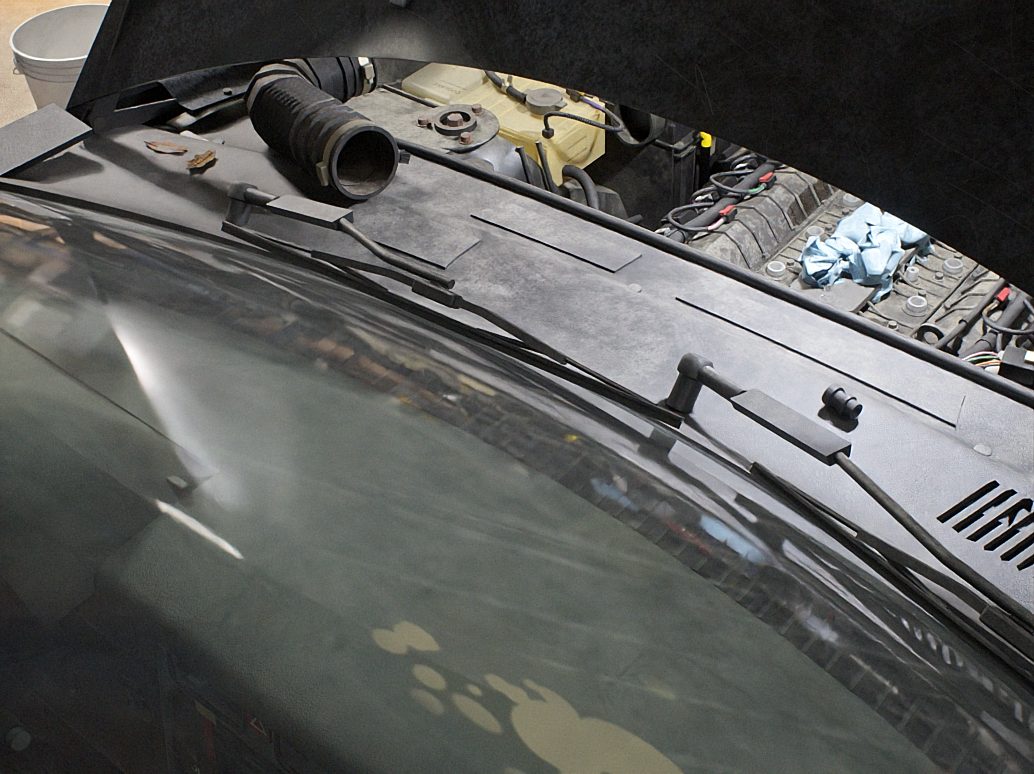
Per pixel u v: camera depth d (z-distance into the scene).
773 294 1.424
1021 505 1.248
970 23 1.086
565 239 1.506
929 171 1.096
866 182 1.124
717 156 2.059
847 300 1.698
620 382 1.290
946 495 1.165
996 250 1.064
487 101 1.976
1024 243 1.052
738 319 1.381
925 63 1.103
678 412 1.253
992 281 1.704
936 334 1.624
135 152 1.656
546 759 0.580
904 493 1.169
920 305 1.713
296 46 1.475
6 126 1.627
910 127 1.106
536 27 1.306
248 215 1.523
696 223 1.808
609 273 1.456
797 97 1.159
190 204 1.558
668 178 2.001
